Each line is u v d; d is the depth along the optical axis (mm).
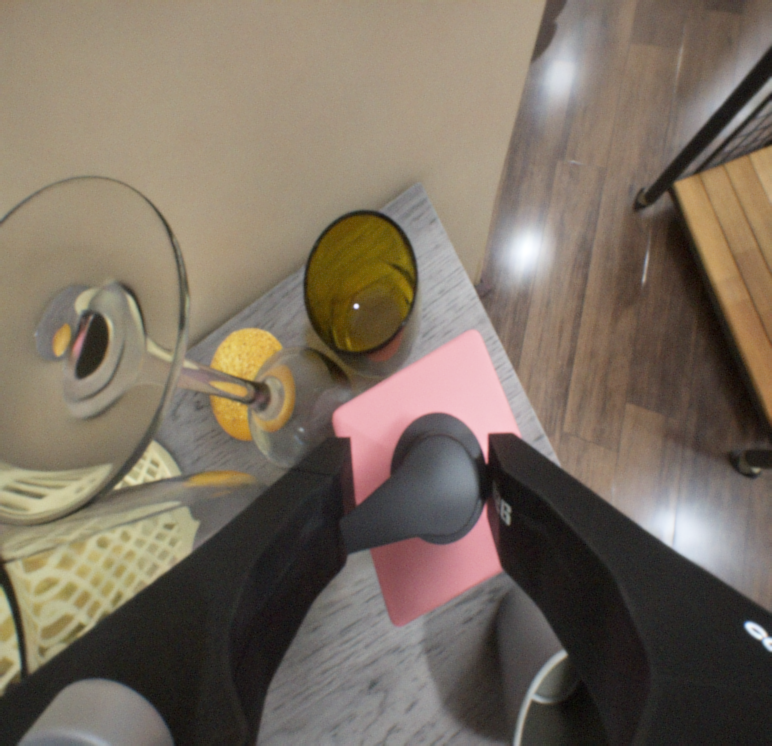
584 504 76
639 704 51
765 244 977
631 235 1155
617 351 1101
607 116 1238
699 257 1011
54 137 155
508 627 199
